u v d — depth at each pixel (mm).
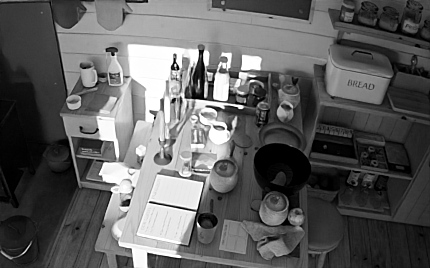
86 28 2405
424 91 1932
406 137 2291
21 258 2431
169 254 1764
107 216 2159
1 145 2502
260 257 1588
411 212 2313
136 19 2283
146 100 2692
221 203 1778
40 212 2780
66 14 2258
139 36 2365
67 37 2481
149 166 1948
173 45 2349
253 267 1688
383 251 2352
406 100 1900
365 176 2515
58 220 2726
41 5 2320
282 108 2026
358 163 2259
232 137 2035
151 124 2592
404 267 2254
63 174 2989
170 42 2339
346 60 1837
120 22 2216
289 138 1990
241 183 1841
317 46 2089
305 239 1620
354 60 1835
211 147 2000
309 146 2224
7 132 2552
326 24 1979
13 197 2749
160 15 2232
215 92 2149
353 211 2483
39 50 2565
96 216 2734
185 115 2165
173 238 1666
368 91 1878
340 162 2276
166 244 1667
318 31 2024
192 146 2004
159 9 2203
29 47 2565
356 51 1840
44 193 2886
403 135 2289
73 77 2698
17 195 2892
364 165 2216
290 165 1809
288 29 2076
